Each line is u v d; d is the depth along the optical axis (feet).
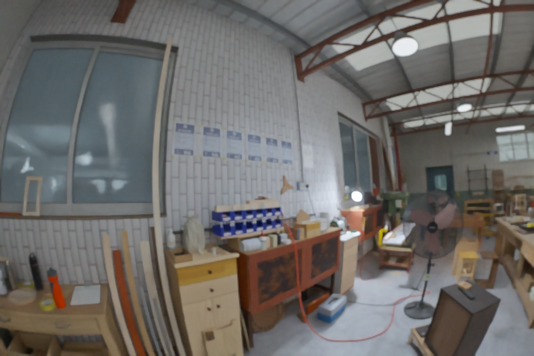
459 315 1.841
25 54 1.921
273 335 5.102
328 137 9.402
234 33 6.222
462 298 2.019
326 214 7.185
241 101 6.280
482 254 4.215
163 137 5.005
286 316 6.189
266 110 6.937
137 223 4.198
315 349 4.197
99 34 3.302
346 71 9.791
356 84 10.777
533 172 5.340
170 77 5.100
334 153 9.655
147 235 4.327
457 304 2.031
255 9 5.732
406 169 20.013
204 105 5.457
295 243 5.479
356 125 12.627
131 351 2.975
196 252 4.354
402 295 5.941
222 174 5.736
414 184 19.146
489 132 10.416
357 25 5.538
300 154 7.924
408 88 10.251
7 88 1.681
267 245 5.120
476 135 11.974
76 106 3.440
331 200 9.196
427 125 16.490
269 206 5.703
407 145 19.745
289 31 6.912
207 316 3.753
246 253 4.635
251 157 6.401
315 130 8.730
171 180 4.814
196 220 4.643
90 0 2.756
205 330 3.635
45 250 2.593
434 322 2.601
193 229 4.398
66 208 3.308
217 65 5.757
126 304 3.430
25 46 1.744
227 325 4.003
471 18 2.483
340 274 7.148
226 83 5.947
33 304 1.533
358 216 8.709
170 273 4.111
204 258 3.930
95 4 2.923
